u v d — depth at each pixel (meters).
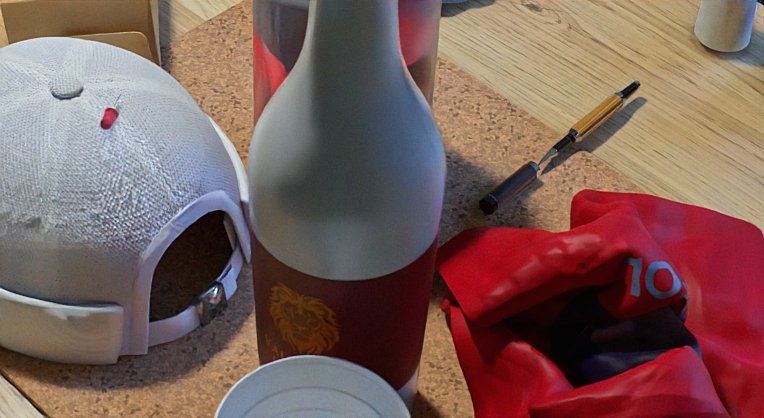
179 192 0.758
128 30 0.879
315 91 0.603
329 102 0.602
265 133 0.628
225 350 0.787
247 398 0.641
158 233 0.751
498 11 0.993
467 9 0.993
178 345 0.788
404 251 0.642
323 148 0.609
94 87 0.765
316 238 0.627
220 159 0.791
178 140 0.766
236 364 0.781
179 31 0.965
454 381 0.781
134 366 0.777
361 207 0.617
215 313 0.799
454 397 0.774
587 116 0.907
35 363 0.775
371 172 0.612
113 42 0.878
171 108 0.776
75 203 0.738
